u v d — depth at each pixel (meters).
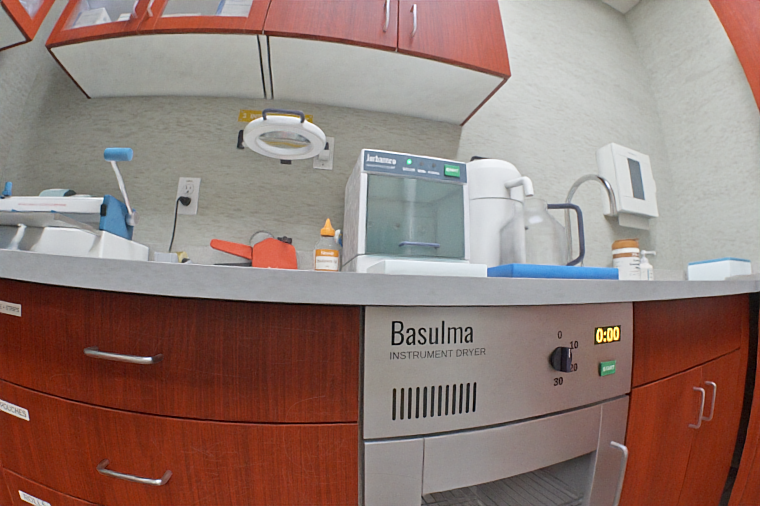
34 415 0.280
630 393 0.538
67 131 0.812
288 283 0.367
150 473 0.323
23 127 0.751
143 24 0.620
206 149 0.944
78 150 0.822
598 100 1.437
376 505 0.394
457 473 0.429
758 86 0.765
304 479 0.377
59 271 0.293
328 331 0.413
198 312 0.374
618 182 1.240
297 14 0.729
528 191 0.798
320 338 0.409
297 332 0.403
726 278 0.841
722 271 0.940
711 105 1.237
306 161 1.022
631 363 0.541
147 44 0.673
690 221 1.433
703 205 1.350
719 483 0.634
